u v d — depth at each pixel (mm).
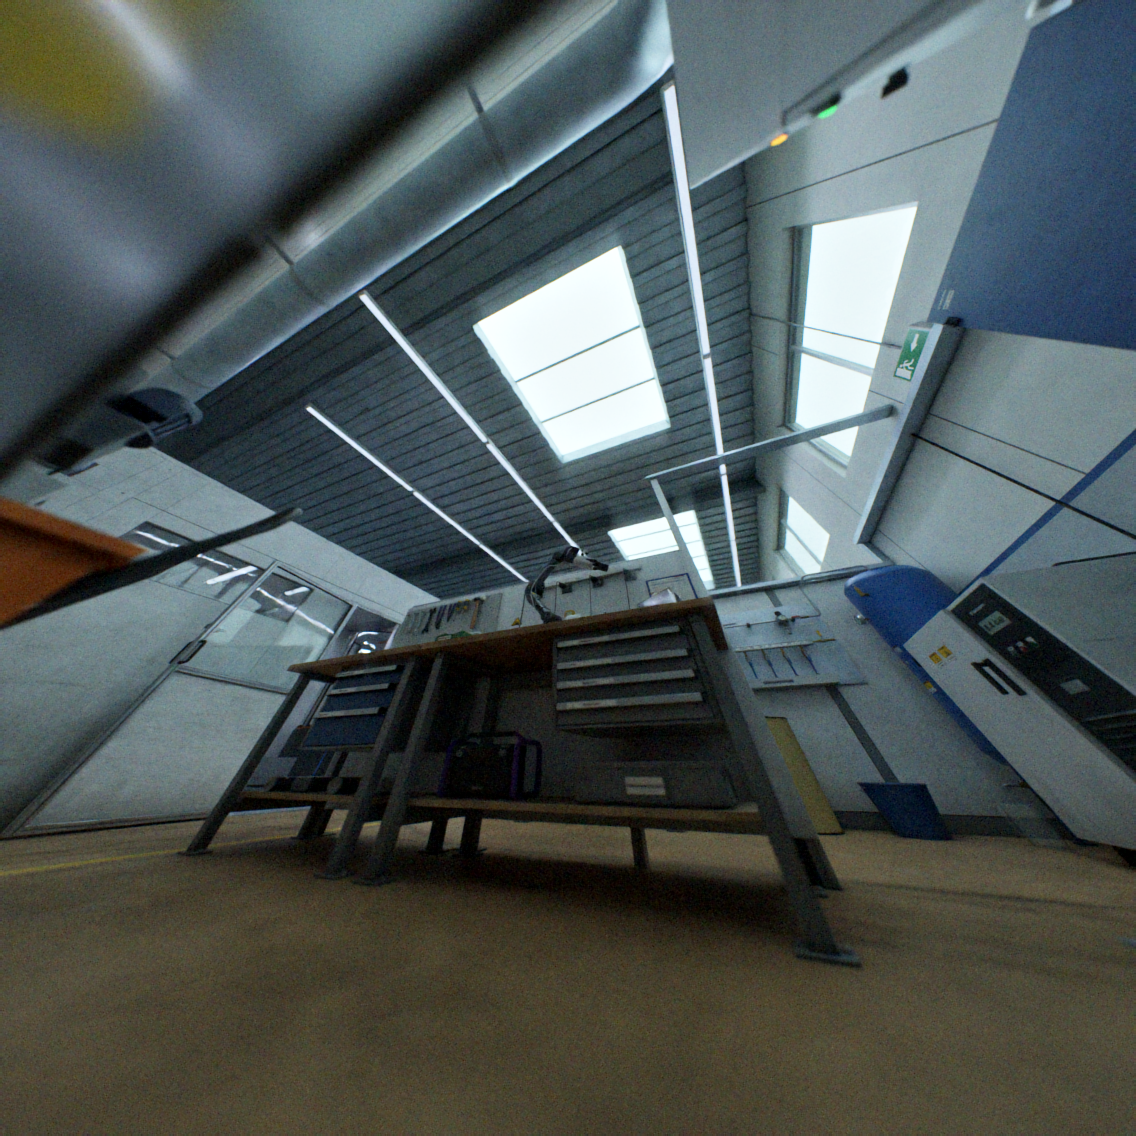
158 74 62
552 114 1057
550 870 1012
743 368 3755
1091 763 1020
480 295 3156
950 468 1827
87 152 69
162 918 675
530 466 4930
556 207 2688
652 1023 398
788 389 3330
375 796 1140
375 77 89
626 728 974
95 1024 394
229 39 64
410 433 4453
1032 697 1131
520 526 6133
